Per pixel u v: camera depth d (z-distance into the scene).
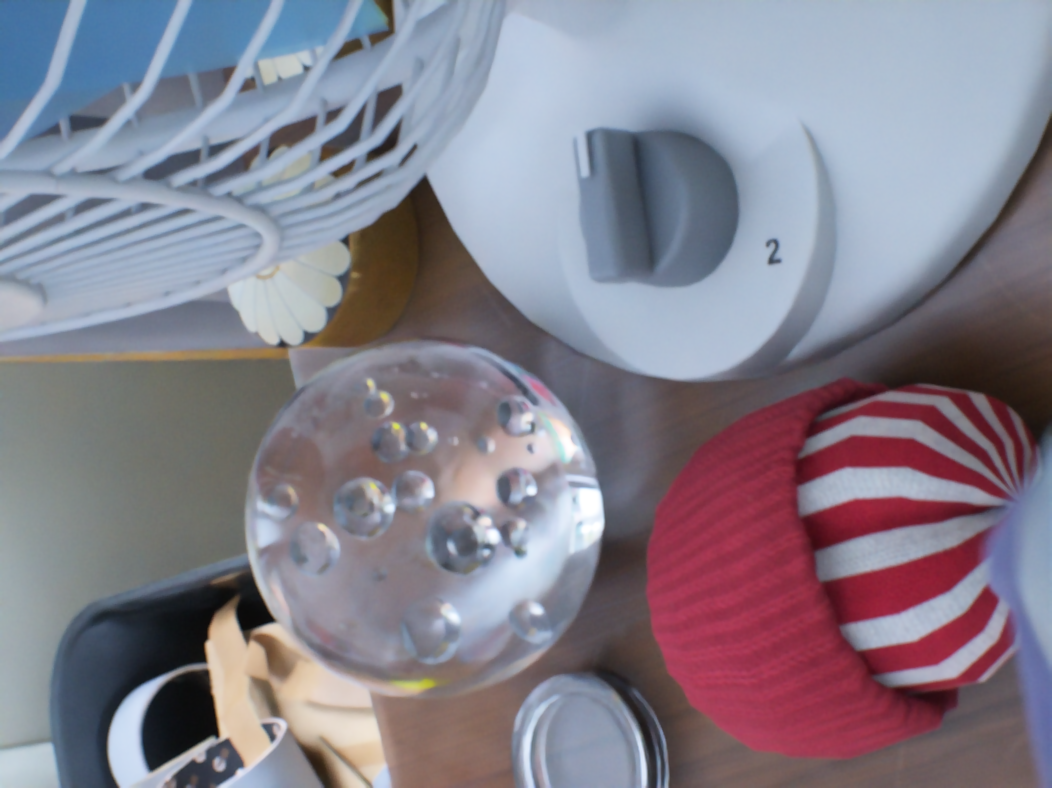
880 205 0.448
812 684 0.430
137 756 1.229
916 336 0.465
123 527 1.394
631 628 0.519
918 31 0.437
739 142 0.459
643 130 0.471
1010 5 0.430
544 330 0.536
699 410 0.504
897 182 0.445
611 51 0.467
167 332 0.889
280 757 1.132
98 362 1.422
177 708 1.315
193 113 0.422
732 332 0.463
